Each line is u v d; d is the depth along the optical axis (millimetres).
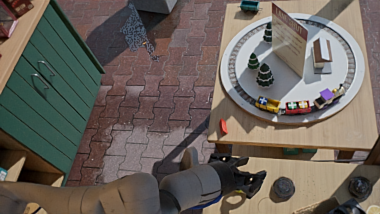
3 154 1935
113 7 3227
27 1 1895
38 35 1931
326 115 1336
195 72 2593
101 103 2622
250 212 1119
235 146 1953
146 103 2532
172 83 2583
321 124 1339
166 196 612
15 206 652
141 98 2567
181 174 631
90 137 2472
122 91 2644
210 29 2804
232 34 1695
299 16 1642
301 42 1290
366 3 2605
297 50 1352
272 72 1500
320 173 1139
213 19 2859
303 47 1298
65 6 3397
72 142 2275
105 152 2378
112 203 553
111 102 2608
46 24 1997
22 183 652
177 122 2385
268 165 1192
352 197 1077
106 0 3308
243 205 1136
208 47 2703
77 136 2328
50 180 2208
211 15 2890
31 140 1899
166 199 609
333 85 1401
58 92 2123
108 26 3094
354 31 1547
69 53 2222
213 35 2761
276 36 1447
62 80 2156
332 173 1131
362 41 1509
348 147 1268
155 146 2318
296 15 1650
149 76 2669
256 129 1386
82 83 2378
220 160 787
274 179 1161
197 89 2502
